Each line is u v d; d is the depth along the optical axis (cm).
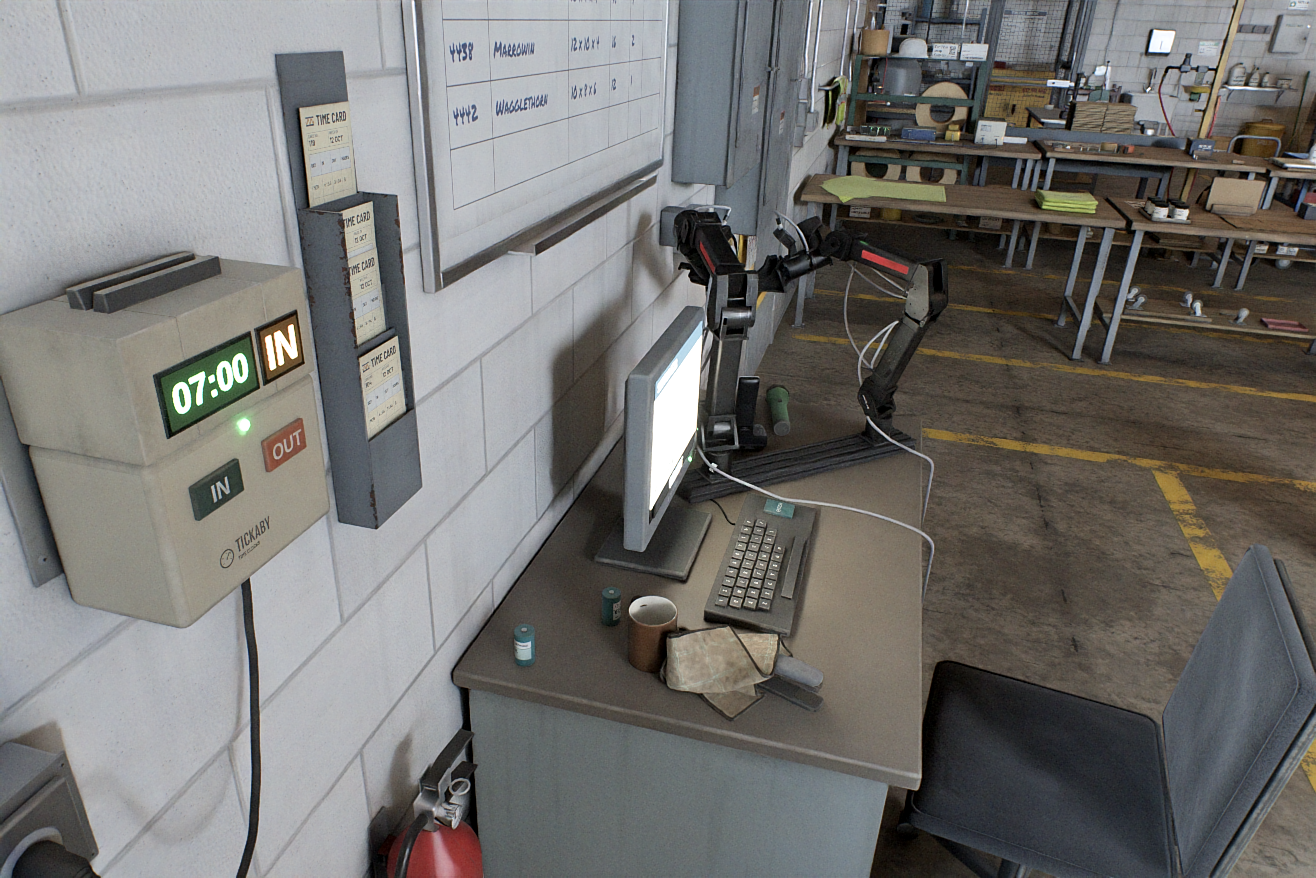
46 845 61.3
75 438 60.4
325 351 93.7
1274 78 1246.4
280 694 97.4
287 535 75.9
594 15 155.0
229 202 78.9
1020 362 498.1
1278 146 695.0
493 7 118.2
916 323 195.8
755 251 374.3
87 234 65.4
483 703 142.9
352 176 94.5
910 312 194.3
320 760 107.3
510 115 128.2
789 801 134.2
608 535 174.8
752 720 132.8
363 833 120.7
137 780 78.5
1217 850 136.9
